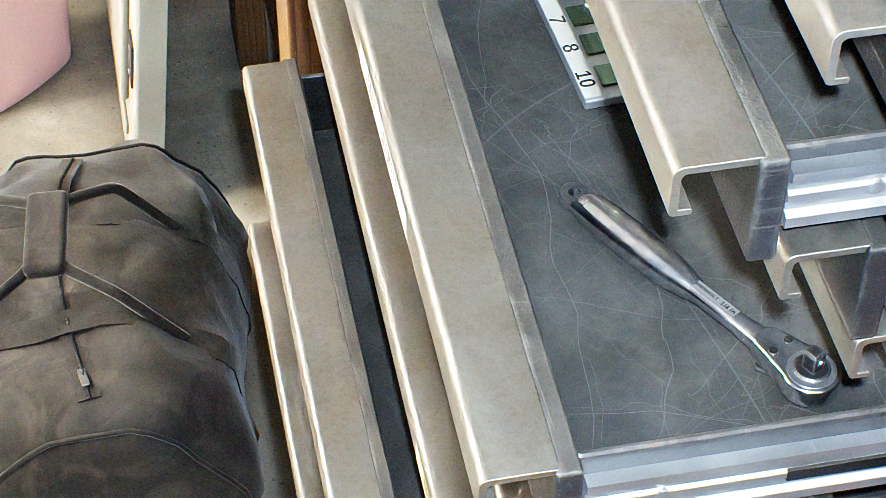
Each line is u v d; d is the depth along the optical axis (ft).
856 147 2.048
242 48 8.651
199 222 7.122
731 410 2.531
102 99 8.614
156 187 7.225
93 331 6.578
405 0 2.843
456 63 2.755
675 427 2.512
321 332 3.884
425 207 2.567
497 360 2.395
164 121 7.867
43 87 8.663
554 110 2.904
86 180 7.149
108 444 6.348
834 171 2.038
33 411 6.380
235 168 8.335
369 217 3.808
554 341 2.607
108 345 6.501
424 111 2.688
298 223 4.081
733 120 2.027
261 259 4.663
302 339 3.872
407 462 3.895
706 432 2.348
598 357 2.589
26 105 8.585
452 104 2.698
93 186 6.844
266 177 4.174
